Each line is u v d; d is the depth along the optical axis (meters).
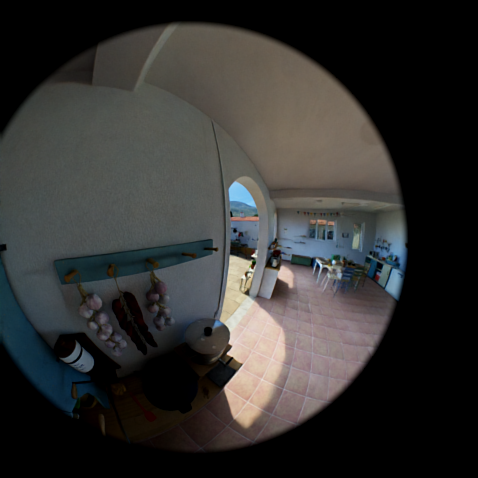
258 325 1.198
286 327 0.859
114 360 0.179
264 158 0.941
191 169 0.424
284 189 1.769
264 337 0.888
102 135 0.150
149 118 0.234
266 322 1.193
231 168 0.671
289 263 3.566
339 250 1.321
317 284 1.411
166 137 0.314
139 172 0.283
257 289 2.077
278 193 1.958
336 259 1.038
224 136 0.622
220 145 0.575
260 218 1.984
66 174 0.115
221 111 0.394
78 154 0.121
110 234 0.252
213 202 0.537
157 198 0.343
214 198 0.541
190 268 0.469
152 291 0.315
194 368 0.256
